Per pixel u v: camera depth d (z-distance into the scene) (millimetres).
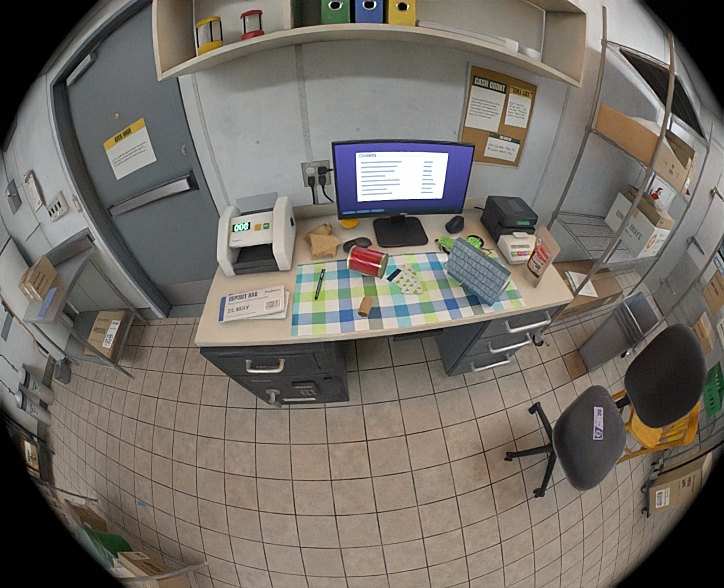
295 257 908
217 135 735
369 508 850
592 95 620
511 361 1368
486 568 506
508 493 825
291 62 589
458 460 1003
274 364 757
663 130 273
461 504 830
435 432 1119
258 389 972
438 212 913
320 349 707
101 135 530
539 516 668
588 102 659
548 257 696
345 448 1071
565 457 589
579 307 1229
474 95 727
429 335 811
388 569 588
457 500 849
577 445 586
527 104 733
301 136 824
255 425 1119
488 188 1097
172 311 1594
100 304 1301
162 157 792
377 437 1113
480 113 788
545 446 881
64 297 589
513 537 618
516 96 711
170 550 386
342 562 619
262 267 830
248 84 616
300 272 855
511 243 884
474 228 1038
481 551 602
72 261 780
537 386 1234
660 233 750
